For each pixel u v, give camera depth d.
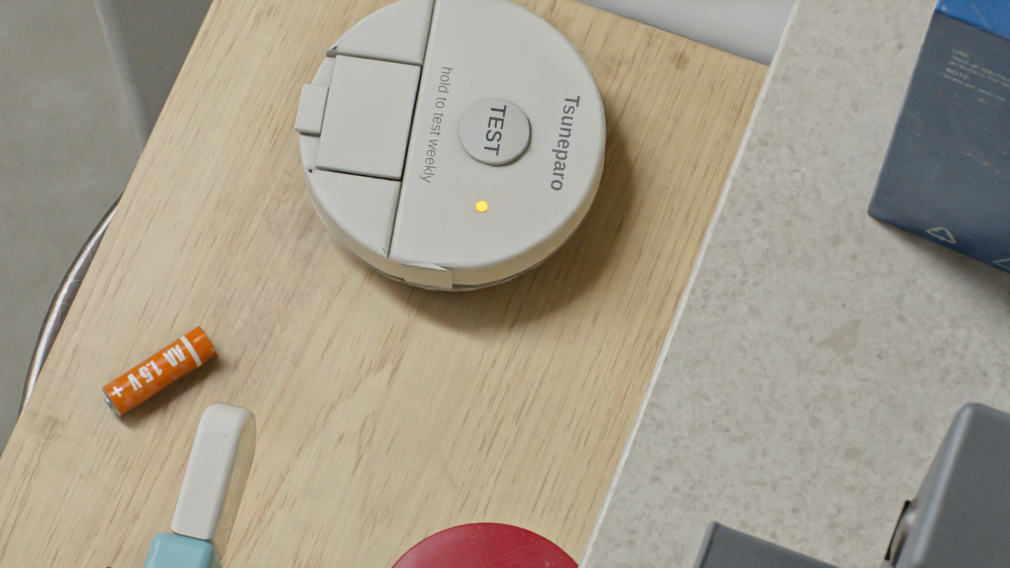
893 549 0.325
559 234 1.171
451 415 1.181
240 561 1.159
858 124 0.791
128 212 1.215
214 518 1.119
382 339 1.193
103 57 2.233
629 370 1.188
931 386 0.764
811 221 0.781
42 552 1.161
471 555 1.024
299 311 1.198
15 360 2.143
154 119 1.667
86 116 2.215
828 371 0.765
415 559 1.024
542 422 1.180
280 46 1.242
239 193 1.217
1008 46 0.660
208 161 1.223
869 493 0.753
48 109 2.217
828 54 0.799
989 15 0.659
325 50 1.242
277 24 1.246
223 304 1.199
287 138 1.227
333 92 1.190
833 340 0.768
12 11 2.248
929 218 0.765
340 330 1.195
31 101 2.220
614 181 1.219
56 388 1.186
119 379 1.173
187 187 1.219
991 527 0.305
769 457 0.757
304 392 1.185
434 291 1.201
